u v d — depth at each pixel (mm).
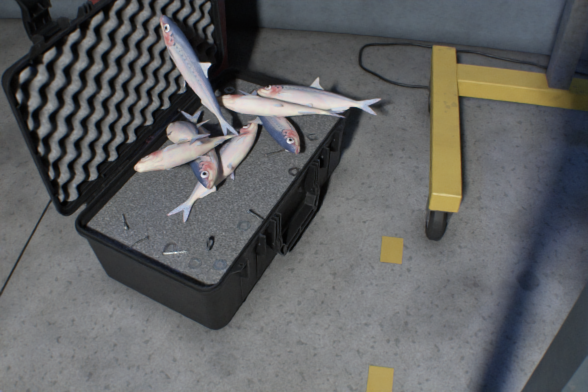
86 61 896
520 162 1262
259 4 1582
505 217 1158
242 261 919
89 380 939
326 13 1569
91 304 1039
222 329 1004
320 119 1167
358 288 1055
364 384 931
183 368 955
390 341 982
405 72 1484
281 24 1617
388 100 1409
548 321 996
